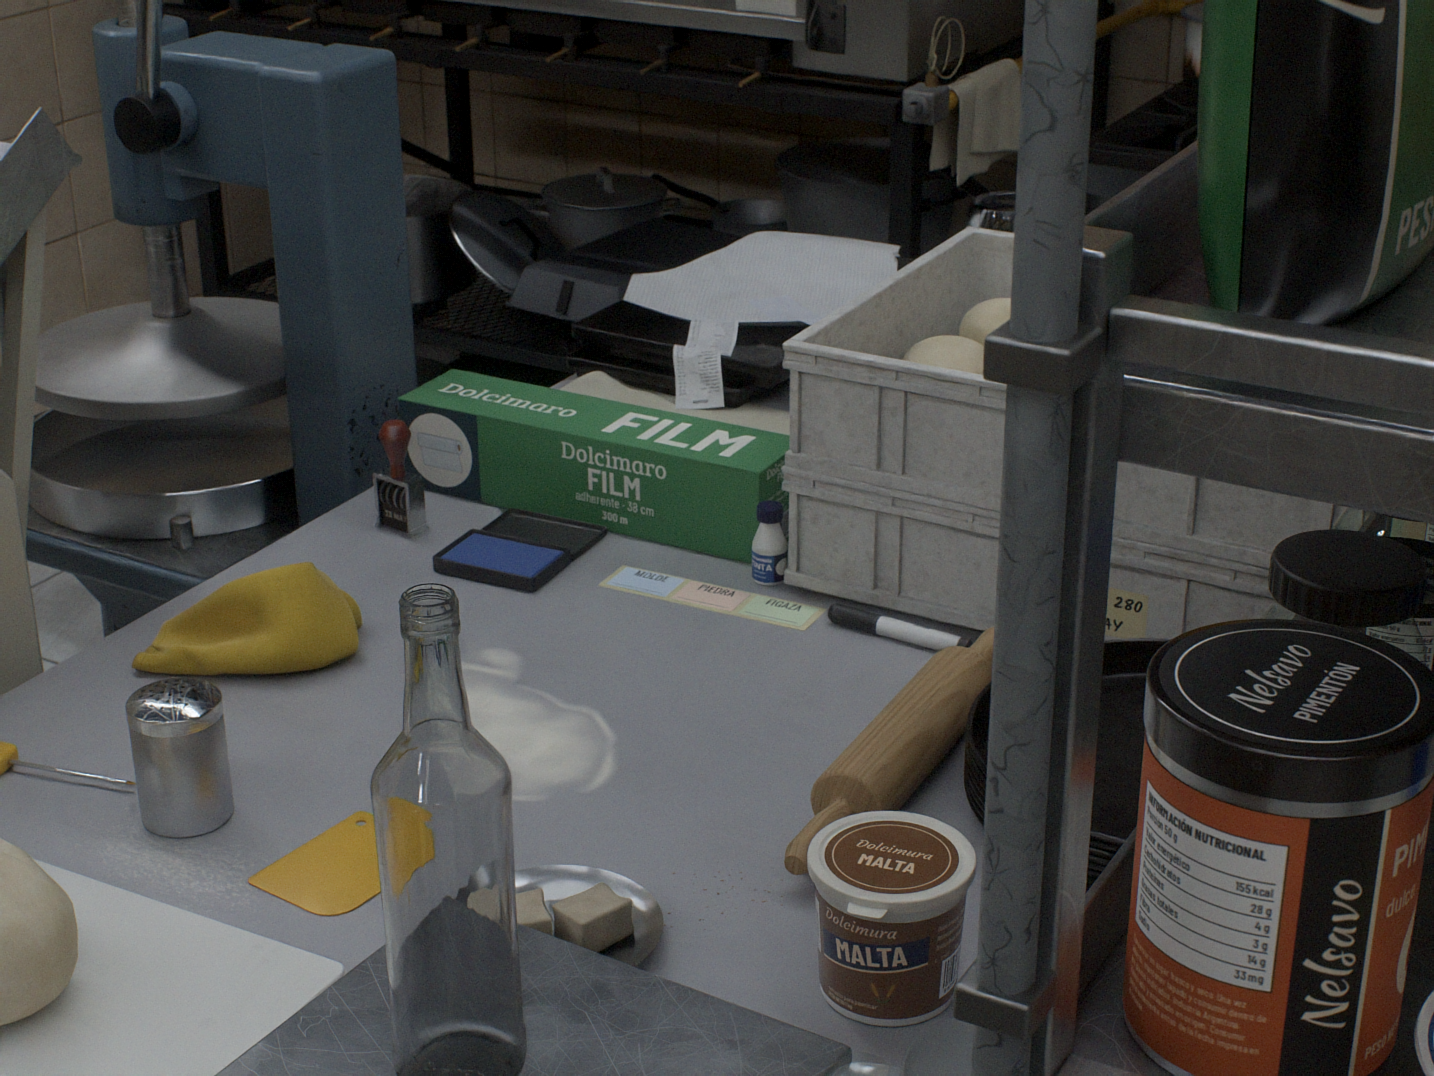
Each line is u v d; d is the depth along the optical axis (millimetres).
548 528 2166
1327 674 763
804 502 2002
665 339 2574
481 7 3736
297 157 2227
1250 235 658
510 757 1773
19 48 4178
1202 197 671
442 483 2248
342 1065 1266
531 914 1517
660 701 1856
